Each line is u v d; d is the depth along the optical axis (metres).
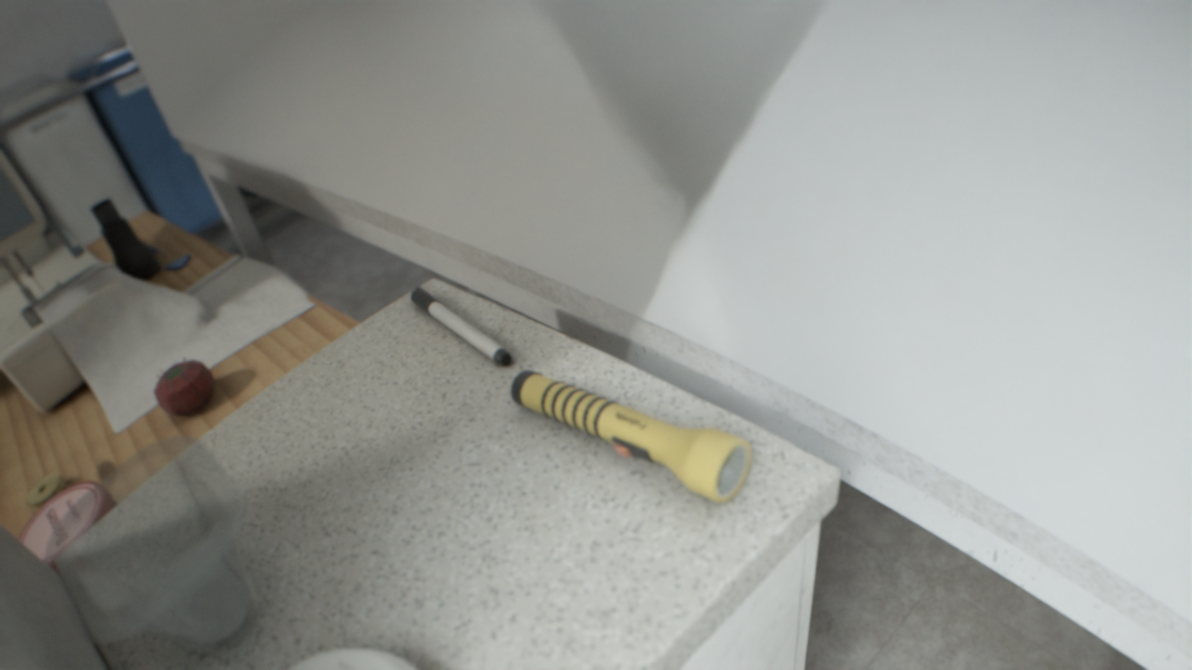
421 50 0.395
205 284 0.691
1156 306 0.261
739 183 0.347
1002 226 0.280
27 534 0.429
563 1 0.307
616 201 0.411
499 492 0.371
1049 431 0.346
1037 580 0.451
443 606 0.332
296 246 2.165
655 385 0.420
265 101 0.576
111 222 0.635
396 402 0.411
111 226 0.638
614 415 0.369
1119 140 0.220
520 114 0.396
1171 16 0.176
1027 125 0.238
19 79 1.261
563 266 0.496
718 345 0.459
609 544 0.355
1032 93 0.226
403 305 0.472
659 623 0.332
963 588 1.414
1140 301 0.265
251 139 0.663
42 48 1.262
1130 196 0.234
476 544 0.353
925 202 0.293
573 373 0.426
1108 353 0.293
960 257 0.305
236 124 0.659
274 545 0.350
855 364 0.398
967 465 0.400
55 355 0.538
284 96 0.546
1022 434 0.359
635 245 0.433
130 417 0.557
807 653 1.321
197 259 0.731
